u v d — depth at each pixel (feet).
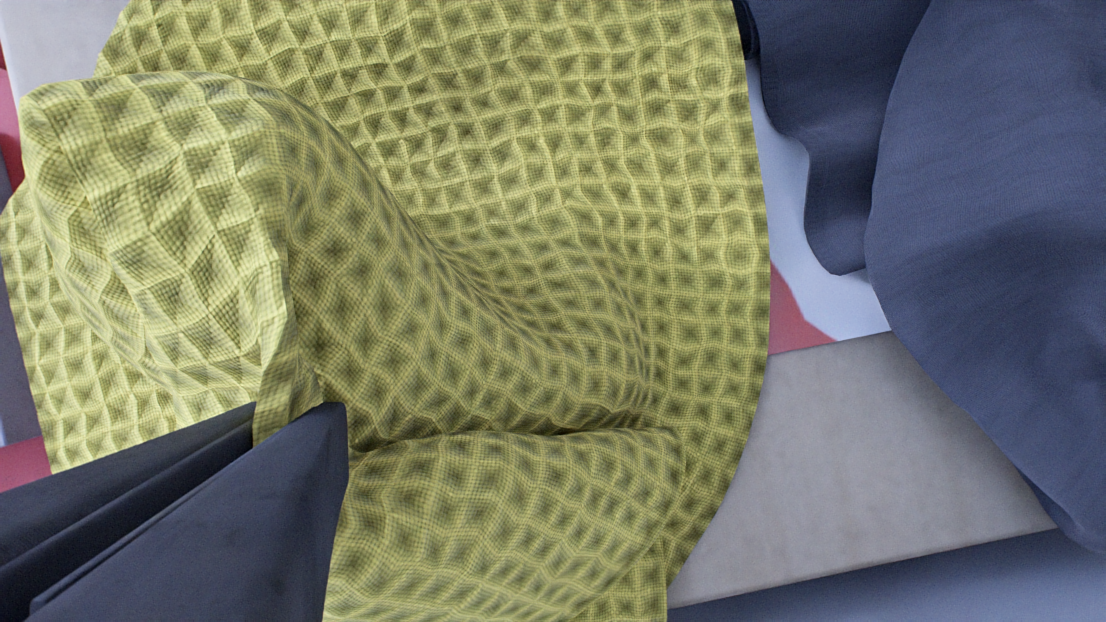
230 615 0.171
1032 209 0.545
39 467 2.581
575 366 0.566
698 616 0.823
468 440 0.479
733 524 0.680
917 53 0.605
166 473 0.284
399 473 0.439
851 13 0.631
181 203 0.355
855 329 0.676
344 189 0.427
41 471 2.582
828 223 0.664
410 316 0.457
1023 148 0.547
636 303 0.654
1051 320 0.628
